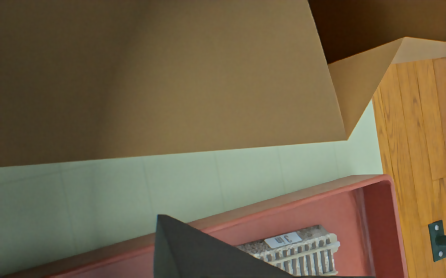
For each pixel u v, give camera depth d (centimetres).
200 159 60.3
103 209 55.4
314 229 66.2
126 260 56.0
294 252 64.0
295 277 11.1
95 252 53.7
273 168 64.6
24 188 52.1
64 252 53.7
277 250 63.0
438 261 209.7
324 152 68.0
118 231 56.1
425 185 206.9
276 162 64.8
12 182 51.7
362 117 70.8
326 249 66.1
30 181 52.4
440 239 207.6
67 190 53.9
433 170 208.9
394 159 199.8
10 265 51.5
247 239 62.4
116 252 52.7
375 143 71.8
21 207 52.0
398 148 200.8
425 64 207.4
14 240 51.7
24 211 52.1
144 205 57.4
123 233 56.4
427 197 207.3
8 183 51.5
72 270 50.2
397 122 200.7
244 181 62.8
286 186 65.4
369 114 71.3
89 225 54.8
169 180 58.7
